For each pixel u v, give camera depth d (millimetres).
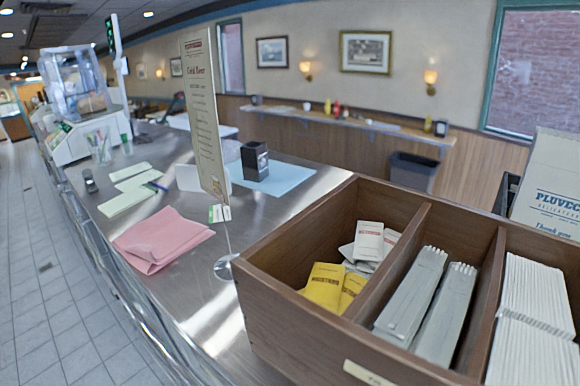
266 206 664
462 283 281
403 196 379
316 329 210
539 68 3230
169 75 5331
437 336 224
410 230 304
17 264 2393
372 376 190
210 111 341
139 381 1486
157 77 5693
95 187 767
